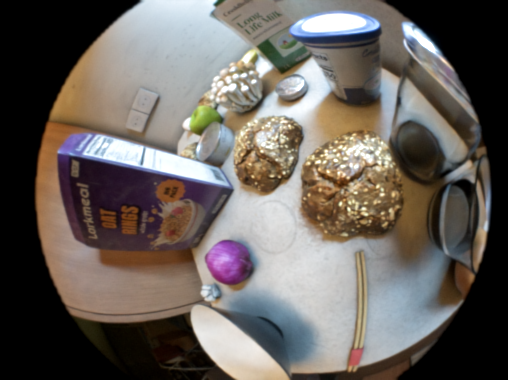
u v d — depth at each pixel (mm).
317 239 151
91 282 82
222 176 248
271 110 219
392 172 86
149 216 165
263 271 187
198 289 295
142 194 139
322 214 131
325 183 117
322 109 164
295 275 158
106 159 83
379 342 60
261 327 116
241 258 176
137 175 121
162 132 448
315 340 116
